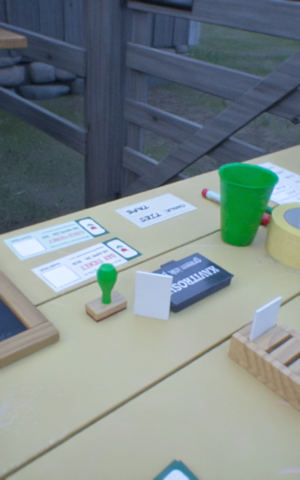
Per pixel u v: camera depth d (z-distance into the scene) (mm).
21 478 367
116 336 511
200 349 502
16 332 494
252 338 476
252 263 654
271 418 431
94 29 1809
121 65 1851
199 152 1628
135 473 377
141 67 1762
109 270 510
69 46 1958
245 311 562
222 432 415
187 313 552
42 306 545
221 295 586
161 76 1694
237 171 691
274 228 660
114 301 540
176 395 447
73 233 690
